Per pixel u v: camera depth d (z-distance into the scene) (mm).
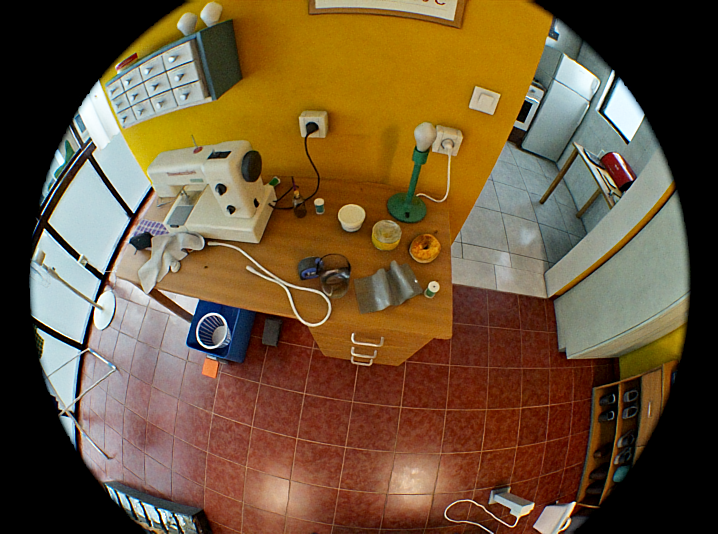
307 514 960
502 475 1054
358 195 870
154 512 677
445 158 798
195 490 932
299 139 806
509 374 1337
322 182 894
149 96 421
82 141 837
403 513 979
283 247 768
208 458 1052
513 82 476
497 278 1620
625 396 883
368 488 1054
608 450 923
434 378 1333
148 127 690
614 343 938
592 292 1140
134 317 1380
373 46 480
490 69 466
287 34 445
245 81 584
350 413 1243
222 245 766
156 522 634
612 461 711
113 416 1029
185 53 331
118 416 1041
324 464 1109
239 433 1147
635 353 1080
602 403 1093
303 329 1431
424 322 682
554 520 714
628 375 1097
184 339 1353
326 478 1073
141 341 1313
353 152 840
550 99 1658
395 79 569
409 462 1125
